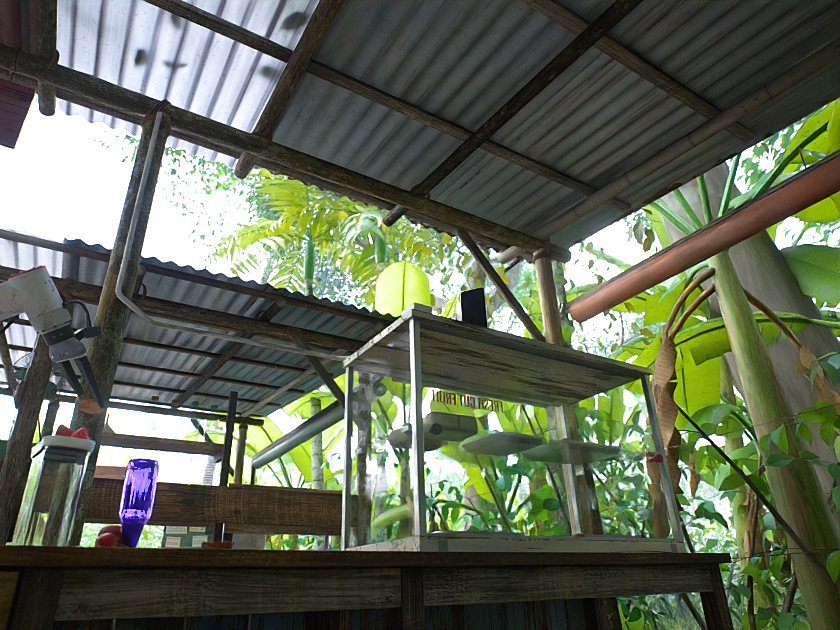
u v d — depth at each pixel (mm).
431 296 6092
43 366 2361
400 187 2528
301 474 7501
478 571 1198
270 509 2650
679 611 5427
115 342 1524
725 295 2705
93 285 2609
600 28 1635
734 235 1920
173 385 4630
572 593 1306
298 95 2010
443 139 2240
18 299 1260
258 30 1768
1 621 759
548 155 2317
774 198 1809
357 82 1924
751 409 2492
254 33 1756
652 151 2265
